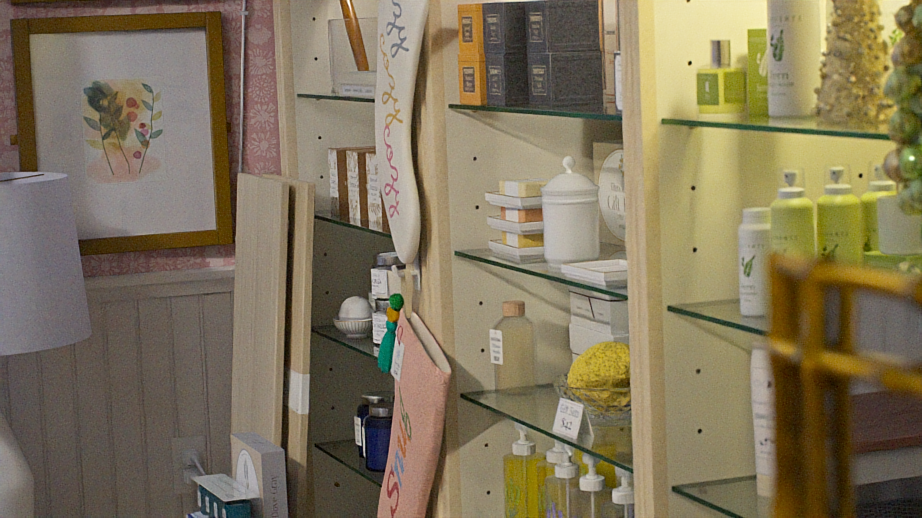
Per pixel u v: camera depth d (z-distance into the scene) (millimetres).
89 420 4110
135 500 4159
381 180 3210
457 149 3070
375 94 3419
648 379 2425
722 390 2459
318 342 3864
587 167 3147
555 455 2965
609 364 2830
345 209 3713
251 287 3828
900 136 1768
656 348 2423
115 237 4067
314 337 3861
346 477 3910
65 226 3671
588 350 2915
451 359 3099
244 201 3878
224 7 4128
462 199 3080
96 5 4039
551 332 3153
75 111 4031
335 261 3861
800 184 2469
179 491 4184
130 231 4092
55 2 4010
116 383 4122
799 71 2268
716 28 2410
